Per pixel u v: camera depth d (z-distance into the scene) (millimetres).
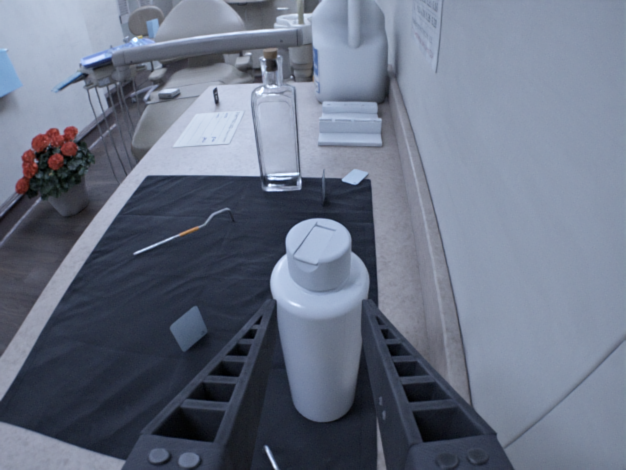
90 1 2654
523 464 136
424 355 304
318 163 548
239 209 467
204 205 478
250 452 85
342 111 672
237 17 2111
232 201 482
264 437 255
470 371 235
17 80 1717
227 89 832
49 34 1966
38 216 1959
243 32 1246
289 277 180
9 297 1458
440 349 267
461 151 284
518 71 168
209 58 2366
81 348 312
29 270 1600
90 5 2666
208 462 58
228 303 355
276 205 471
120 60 1284
